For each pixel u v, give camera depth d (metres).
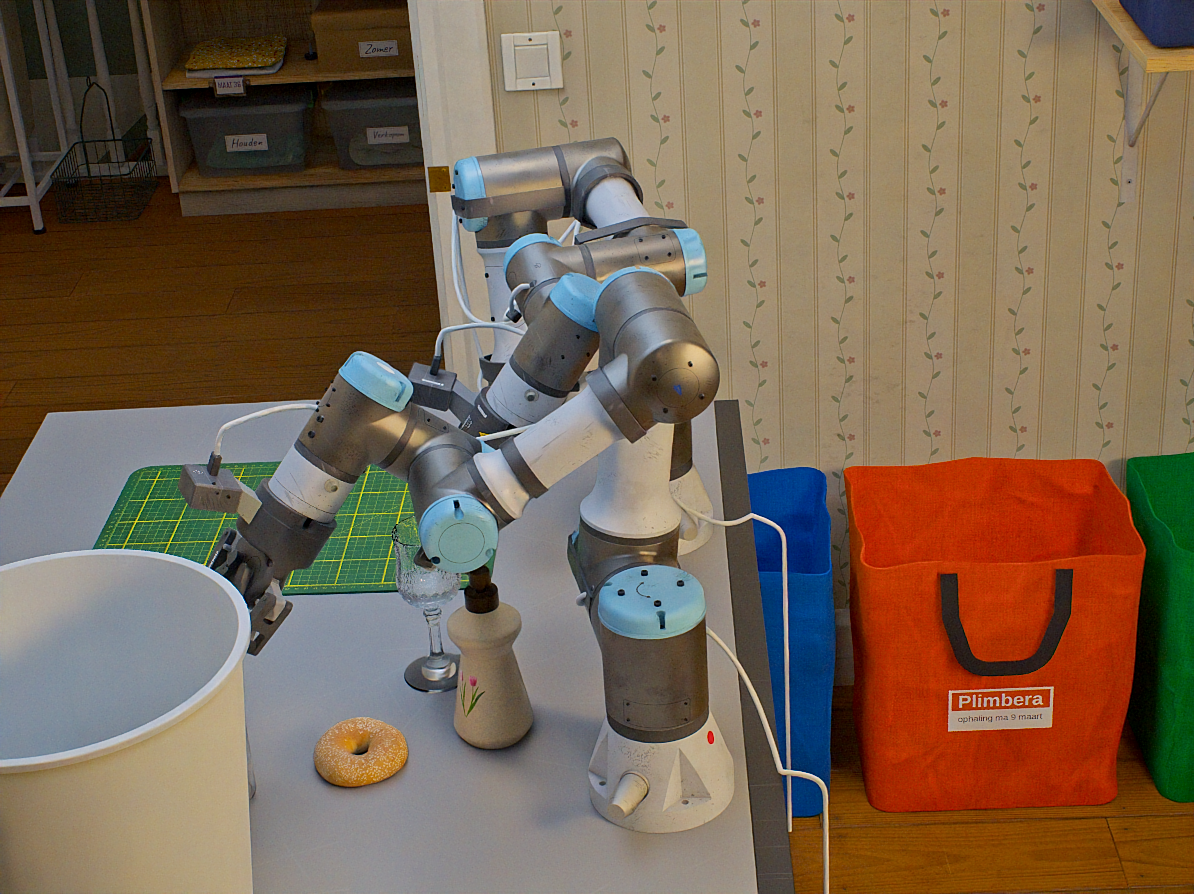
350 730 1.870
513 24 2.873
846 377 3.118
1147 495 2.983
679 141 2.948
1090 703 2.954
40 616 1.688
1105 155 2.946
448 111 2.915
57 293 5.092
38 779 1.436
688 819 1.747
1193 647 2.895
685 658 1.699
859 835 3.015
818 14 2.858
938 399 3.132
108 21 6.679
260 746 1.900
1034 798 3.036
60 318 4.948
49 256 5.322
